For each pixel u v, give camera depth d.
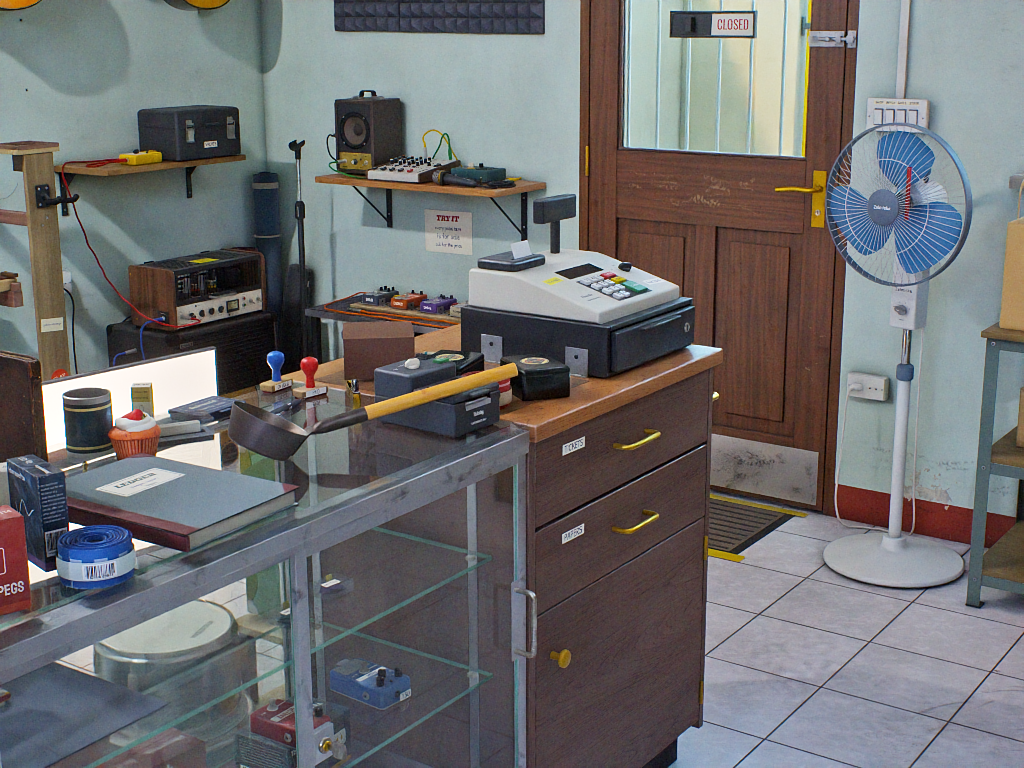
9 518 1.601
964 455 4.287
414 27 5.072
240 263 5.210
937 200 3.899
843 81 4.269
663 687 2.888
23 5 4.421
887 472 4.437
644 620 2.781
